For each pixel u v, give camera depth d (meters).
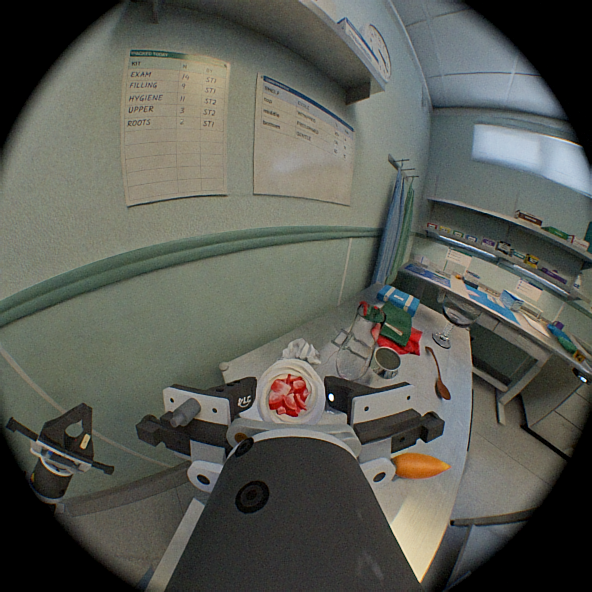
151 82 0.095
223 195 0.287
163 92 0.118
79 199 0.108
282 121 0.274
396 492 0.117
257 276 0.428
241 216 0.332
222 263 0.349
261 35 0.127
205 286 0.342
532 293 0.537
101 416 0.211
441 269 1.256
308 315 0.667
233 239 0.336
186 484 0.473
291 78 0.224
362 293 0.689
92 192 0.122
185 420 0.050
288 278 0.506
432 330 0.456
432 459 0.123
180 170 0.210
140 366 0.283
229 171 0.271
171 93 0.127
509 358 0.754
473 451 0.458
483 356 1.035
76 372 0.157
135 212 0.190
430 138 0.996
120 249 0.192
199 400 0.063
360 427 0.058
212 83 0.154
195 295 0.333
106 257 0.177
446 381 0.275
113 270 0.190
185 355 0.366
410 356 0.363
